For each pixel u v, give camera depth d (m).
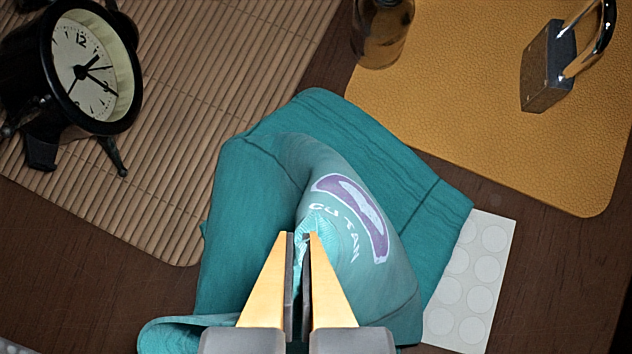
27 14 0.404
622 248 0.373
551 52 0.339
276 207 0.342
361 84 0.392
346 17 0.406
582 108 0.389
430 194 0.375
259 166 0.342
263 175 0.342
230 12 0.403
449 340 0.361
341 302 0.111
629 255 0.372
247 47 0.397
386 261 0.220
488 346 0.361
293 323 0.188
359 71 0.394
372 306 0.232
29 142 0.328
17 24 0.402
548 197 0.376
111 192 0.377
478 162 0.381
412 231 0.370
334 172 0.231
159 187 0.378
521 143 0.384
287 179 0.324
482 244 0.373
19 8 0.405
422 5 0.404
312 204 0.174
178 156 0.382
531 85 0.366
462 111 0.388
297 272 0.136
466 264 0.371
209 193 0.377
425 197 0.375
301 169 0.292
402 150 0.380
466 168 0.380
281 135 0.330
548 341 0.361
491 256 0.372
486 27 0.400
